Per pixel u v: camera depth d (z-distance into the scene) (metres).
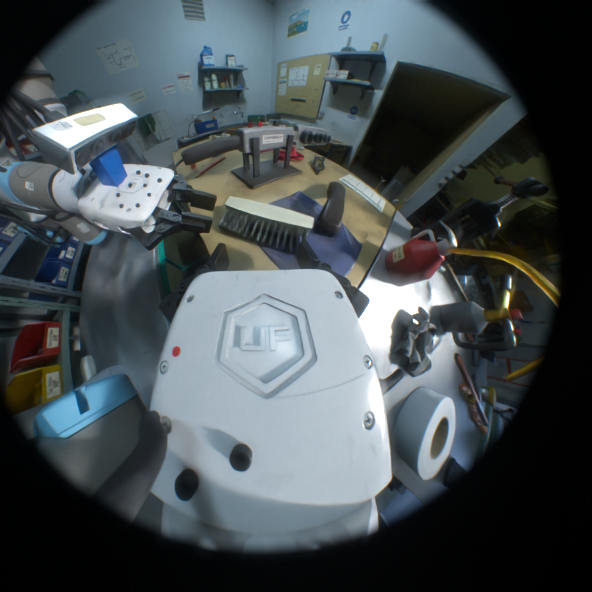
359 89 0.445
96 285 0.133
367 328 0.134
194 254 1.118
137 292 0.142
